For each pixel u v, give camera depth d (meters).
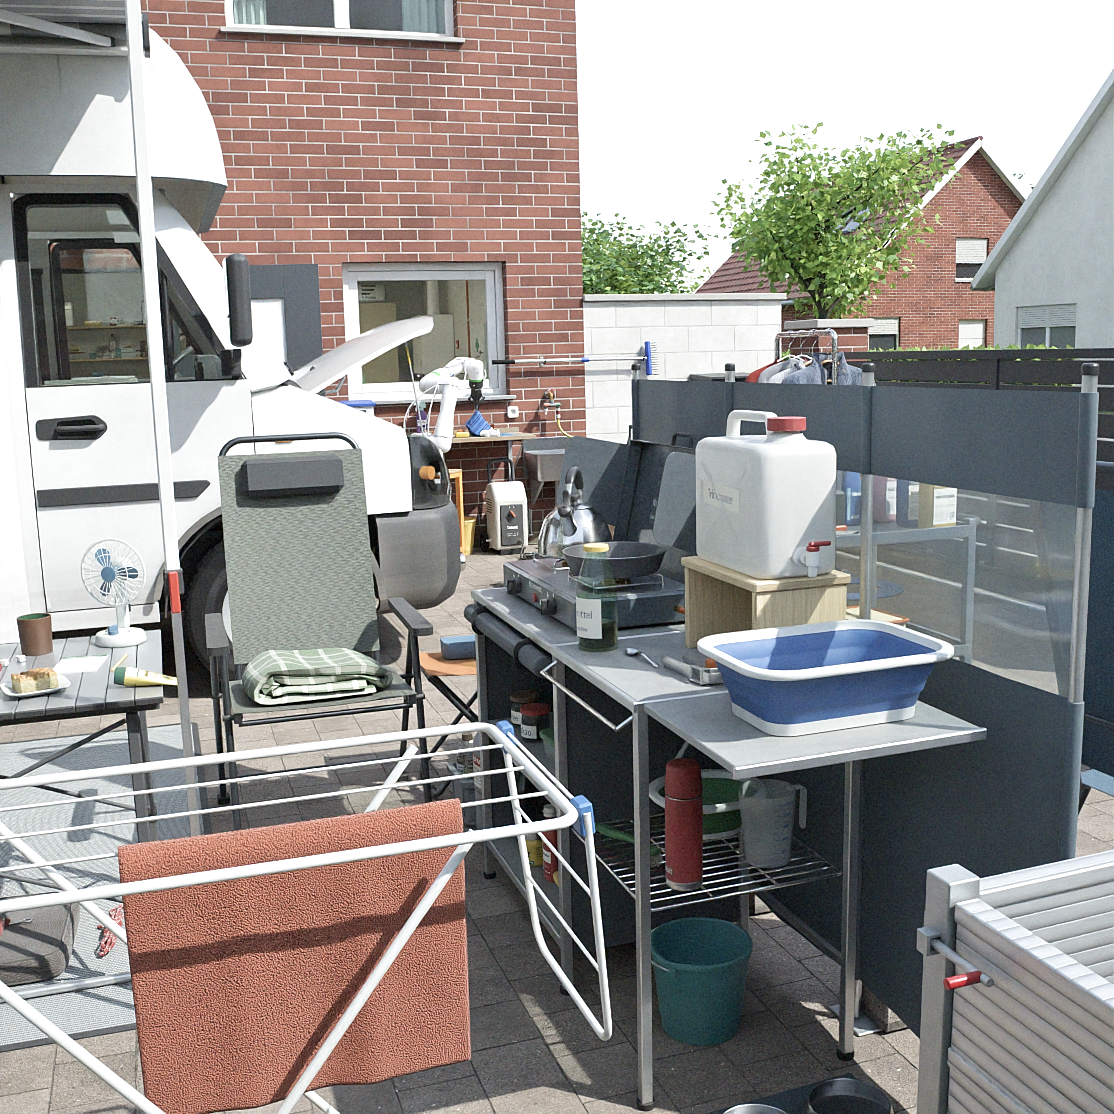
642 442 3.151
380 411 8.501
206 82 7.797
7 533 4.569
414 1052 1.463
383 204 8.291
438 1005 1.466
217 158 4.758
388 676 3.431
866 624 2.104
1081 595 1.757
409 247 8.394
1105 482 5.749
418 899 1.435
